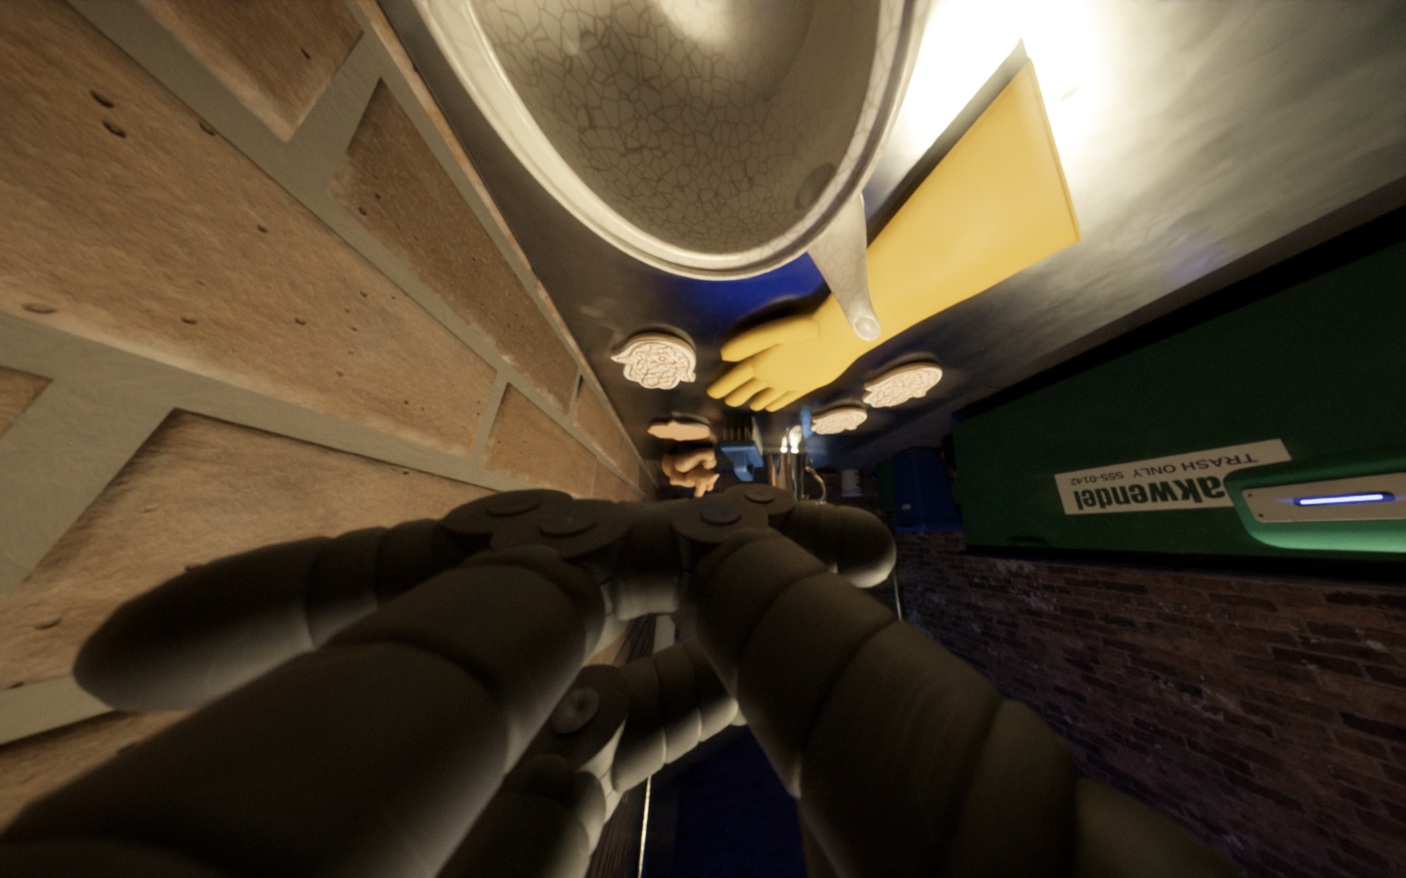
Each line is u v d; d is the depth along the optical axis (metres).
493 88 0.066
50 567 0.062
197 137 0.074
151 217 0.069
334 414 0.103
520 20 0.094
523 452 0.212
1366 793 1.332
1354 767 1.354
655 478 1.017
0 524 0.058
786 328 0.236
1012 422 1.772
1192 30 0.114
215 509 0.079
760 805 3.124
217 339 0.078
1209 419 1.117
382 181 0.113
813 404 0.410
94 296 0.063
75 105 0.061
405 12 0.108
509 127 0.072
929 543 3.545
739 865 2.951
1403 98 0.135
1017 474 1.707
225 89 0.079
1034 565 2.495
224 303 0.079
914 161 0.147
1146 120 0.137
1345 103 0.136
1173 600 1.814
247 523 0.085
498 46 0.089
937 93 0.125
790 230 0.098
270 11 0.084
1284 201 0.172
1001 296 0.229
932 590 3.459
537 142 0.075
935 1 0.061
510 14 0.092
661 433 0.490
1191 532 1.121
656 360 0.287
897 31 0.061
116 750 0.069
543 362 0.230
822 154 0.124
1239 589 1.619
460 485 0.157
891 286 0.197
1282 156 0.152
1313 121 0.141
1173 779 1.787
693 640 0.069
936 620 3.380
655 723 0.054
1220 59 0.121
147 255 0.069
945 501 3.005
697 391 0.370
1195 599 1.743
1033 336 0.276
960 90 0.125
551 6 0.096
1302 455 0.952
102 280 0.064
